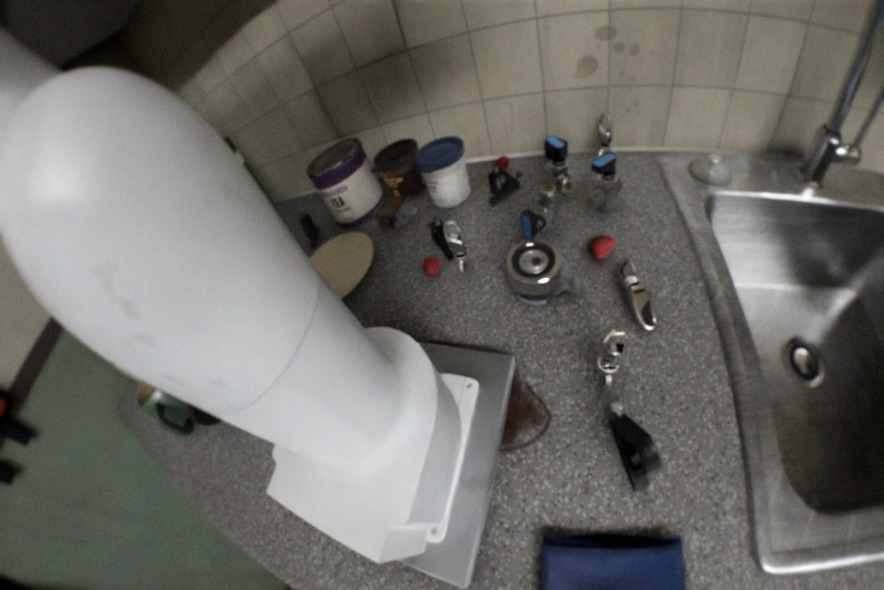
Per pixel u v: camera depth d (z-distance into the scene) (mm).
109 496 400
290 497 168
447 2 319
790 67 221
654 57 299
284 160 595
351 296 399
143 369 64
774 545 122
